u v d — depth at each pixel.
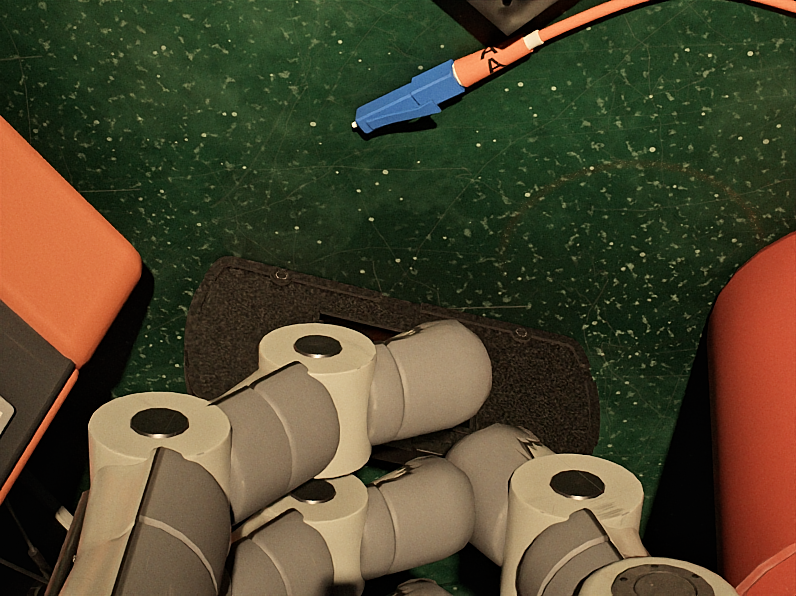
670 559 0.263
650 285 0.365
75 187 0.348
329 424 0.261
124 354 0.386
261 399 0.253
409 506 0.287
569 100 0.328
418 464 0.299
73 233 0.322
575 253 0.358
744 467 0.318
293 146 0.338
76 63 0.324
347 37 0.318
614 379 0.388
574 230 0.354
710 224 0.352
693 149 0.337
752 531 0.304
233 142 0.338
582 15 0.309
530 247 0.357
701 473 0.414
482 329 0.371
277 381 0.258
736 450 0.325
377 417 0.273
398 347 0.279
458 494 0.294
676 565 0.261
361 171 0.343
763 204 0.347
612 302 0.369
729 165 0.339
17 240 0.311
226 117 0.333
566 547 0.270
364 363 0.269
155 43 0.320
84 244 0.324
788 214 0.349
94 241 0.325
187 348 0.336
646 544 0.439
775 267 0.347
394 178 0.344
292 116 0.333
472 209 0.350
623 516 0.280
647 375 0.387
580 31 0.316
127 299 0.339
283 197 0.349
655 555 0.441
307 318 0.356
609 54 0.320
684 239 0.355
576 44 0.318
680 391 0.391
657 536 0.435
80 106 0.332
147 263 0.364
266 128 0.335
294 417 0.255
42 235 0.316
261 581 0.258
